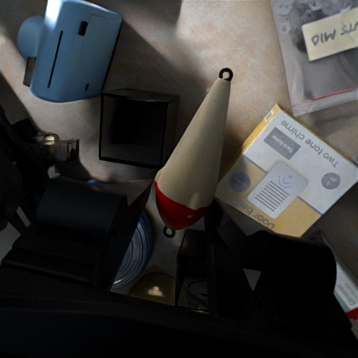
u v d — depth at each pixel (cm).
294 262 9.7
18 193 29.2
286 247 9.9
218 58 44.4
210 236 15.4
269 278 9.6
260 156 41.7
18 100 50.5
